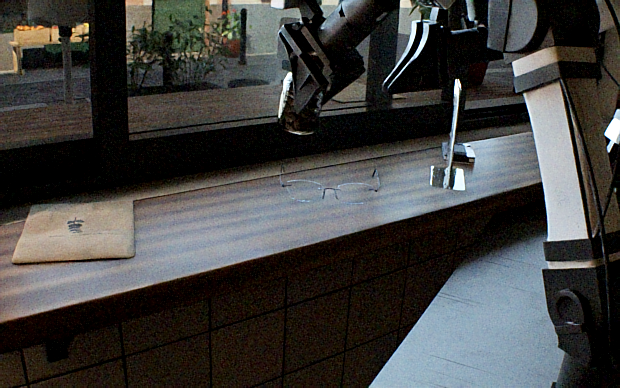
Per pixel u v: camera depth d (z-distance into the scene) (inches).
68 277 24.29
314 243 28.76
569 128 19.17
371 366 50.19
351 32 31.38
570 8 20.14
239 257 26.95
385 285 47.84
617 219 20.02
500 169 41.58
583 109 19.88
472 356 24.91
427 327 27.02
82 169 34.90
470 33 35.85
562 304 20.22
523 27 20.02
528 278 31.87
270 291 40.83
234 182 36.42
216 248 27.71
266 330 41.74
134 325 35.29
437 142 47.66
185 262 26.22
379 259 46.41
